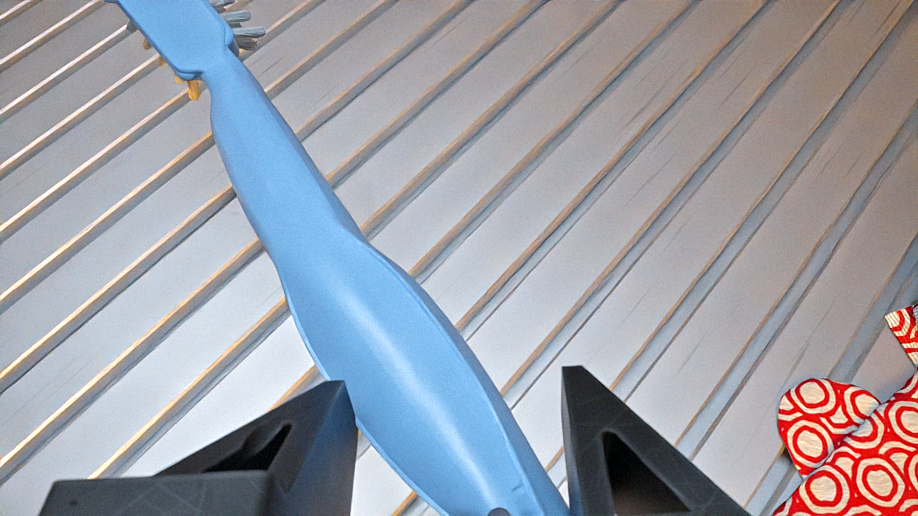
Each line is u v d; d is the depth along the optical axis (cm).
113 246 40.1
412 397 13.9
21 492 33.4
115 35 48.6
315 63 47.9
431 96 46.1
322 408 12.7
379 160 42.7
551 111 44.4
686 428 34.5
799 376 35.6
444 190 41.6
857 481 32.4
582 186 41.5
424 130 43.8
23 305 38.3
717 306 37.6
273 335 37.2
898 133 44.6
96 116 44.9
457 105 44.7
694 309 37.7
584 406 12.9
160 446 34.4
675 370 35.9
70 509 9.2
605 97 46.4
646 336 36.8
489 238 39.9
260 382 36.0
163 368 36.4
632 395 35.3
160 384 36.0
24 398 35.7
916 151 42.4
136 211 41.2
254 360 36.5
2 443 34.6
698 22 48.0
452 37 47.7
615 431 12.4
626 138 43.2
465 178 42.0
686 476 11.6
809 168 41.9
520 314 37.6
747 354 37.5
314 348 15.5
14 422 35.1
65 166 43.0
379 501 33.0
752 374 35.7
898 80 45.2
